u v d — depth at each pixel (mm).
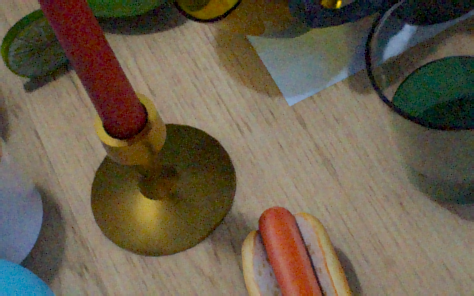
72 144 666
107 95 538
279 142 640
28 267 630
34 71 687
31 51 673
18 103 690
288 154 635
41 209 639
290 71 662
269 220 569
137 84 679
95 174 649
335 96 648
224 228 619
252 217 619
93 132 668
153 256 618
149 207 625
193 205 622
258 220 617
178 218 620
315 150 633
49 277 624
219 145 642
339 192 616
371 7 644
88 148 663
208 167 634
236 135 648
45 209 647
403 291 580
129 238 622
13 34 656
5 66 707
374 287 584
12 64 672
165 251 615
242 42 680
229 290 599
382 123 633
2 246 607
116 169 645
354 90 648
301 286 552
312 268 573
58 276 623
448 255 585
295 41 673
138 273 615
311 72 659
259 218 576
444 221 595
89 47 507
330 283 558
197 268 609
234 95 662
